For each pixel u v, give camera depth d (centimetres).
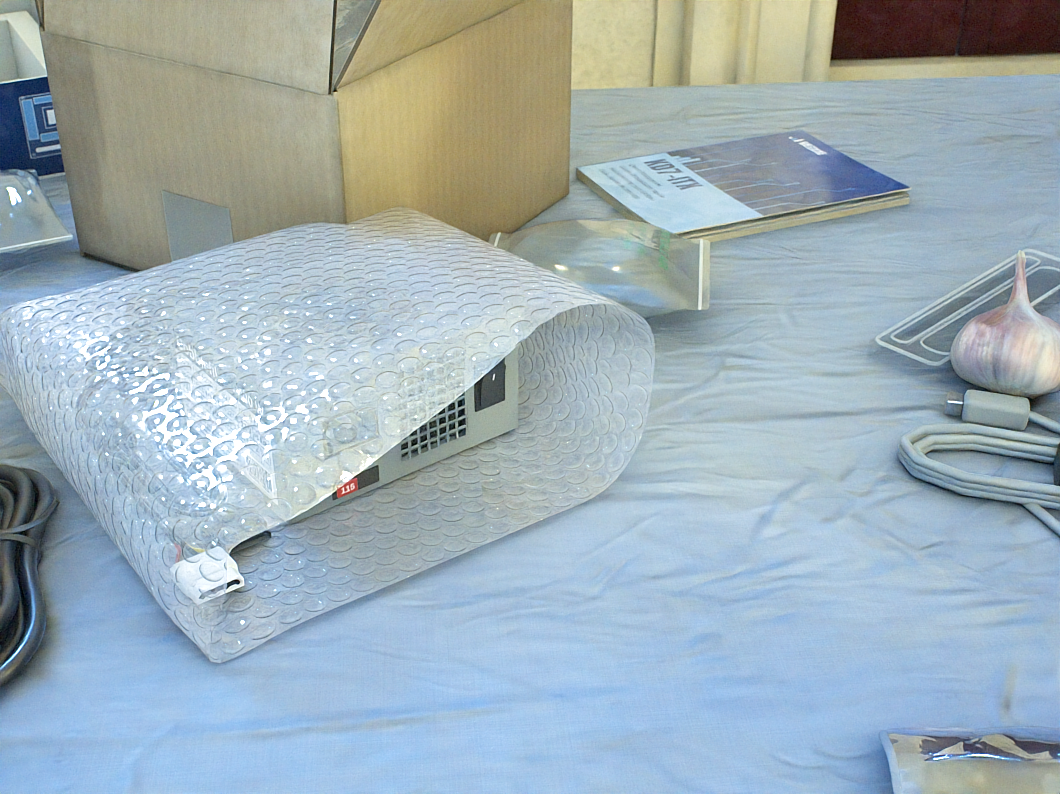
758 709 50.5
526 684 51.6
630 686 51.5
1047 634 53.9
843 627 54.3
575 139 99.0
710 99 106.1
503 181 82.4
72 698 51.0
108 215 79.2
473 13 73.5
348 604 55.5
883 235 85.2
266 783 47.5
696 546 58.7
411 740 49.2
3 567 54.9
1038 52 155.1
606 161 95.5
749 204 86.8
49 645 53.5
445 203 77.5
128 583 56.6
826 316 76.2
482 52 76.5
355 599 55.8
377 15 63.5
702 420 67.2
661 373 71.0
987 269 81.2
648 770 48.0
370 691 51.3
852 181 90.0
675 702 50.8
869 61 153.7
